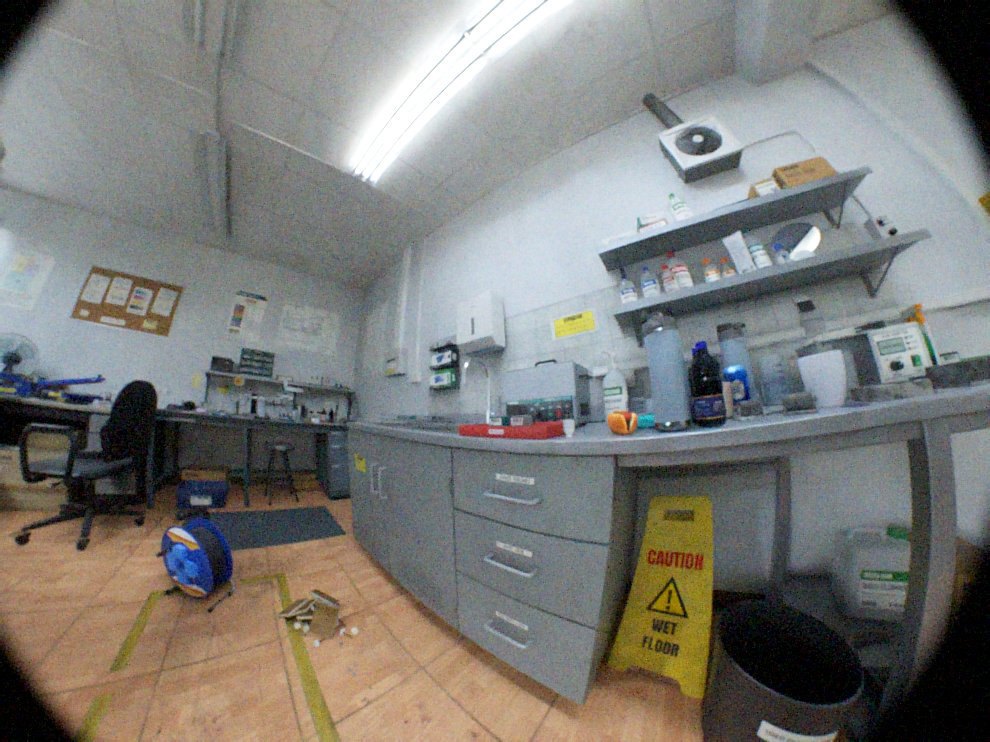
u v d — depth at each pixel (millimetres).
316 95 804
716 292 580
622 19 439
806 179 291
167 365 1339
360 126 1087
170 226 1271
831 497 255
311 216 1817
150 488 759
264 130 896
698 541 408
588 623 308
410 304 2291
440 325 1898
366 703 262
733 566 421
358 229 2131
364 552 1130
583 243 1159
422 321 2087
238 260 2009
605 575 330
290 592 631
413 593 710
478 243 1755
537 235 1383
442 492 692
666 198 831
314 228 1985
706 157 589
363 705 255
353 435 1251
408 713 254
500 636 393
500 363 1427
